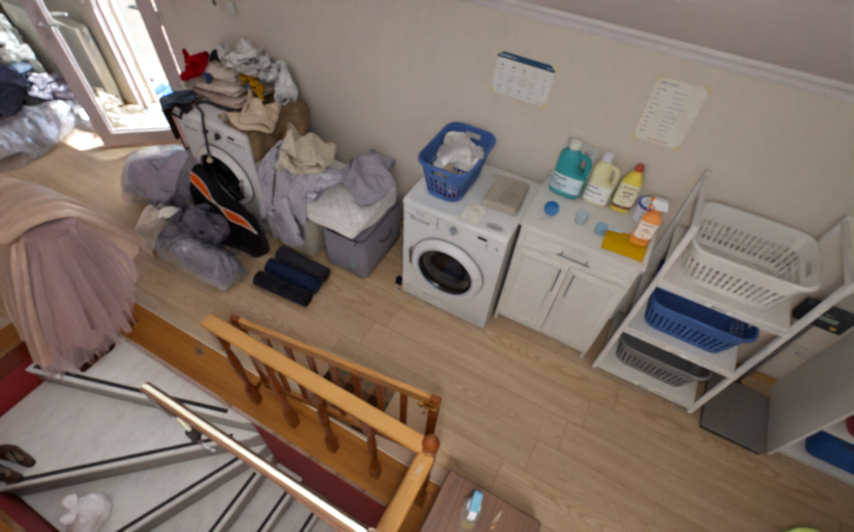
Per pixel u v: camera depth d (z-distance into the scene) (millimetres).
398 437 1614
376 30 2432
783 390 2573
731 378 2256
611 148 2230
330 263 3172
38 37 3999
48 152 3794
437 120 2634
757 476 2384
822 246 2013
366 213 2763
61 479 2647
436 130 2686
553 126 2302
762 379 2726
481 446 2415
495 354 2774
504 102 2346
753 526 2230
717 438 2505
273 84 2934
